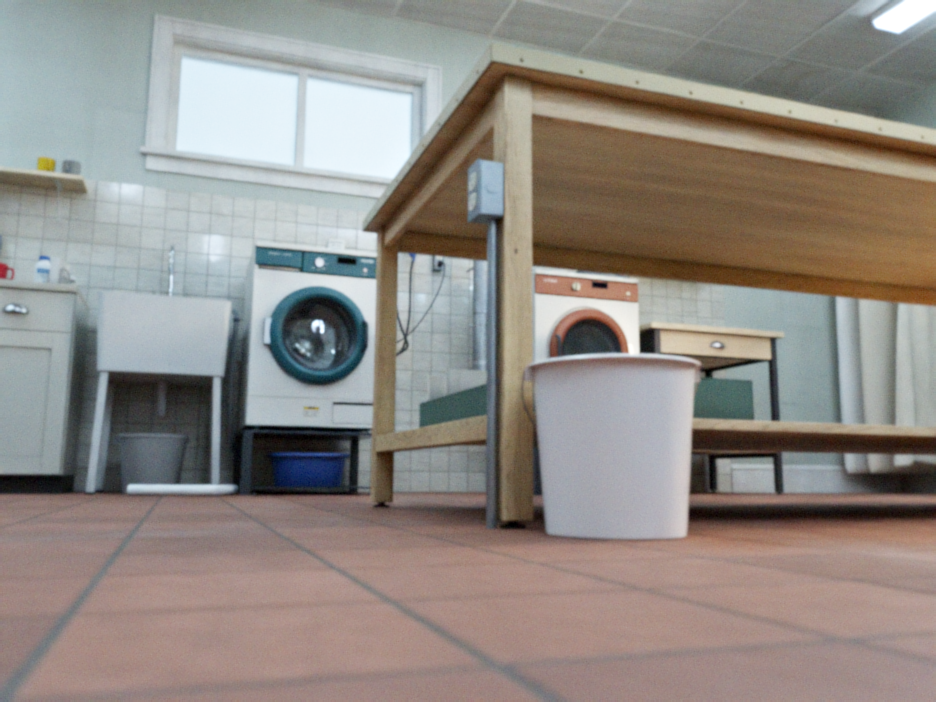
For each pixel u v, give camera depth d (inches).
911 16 179.46
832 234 96.63
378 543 41.94
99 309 136.04
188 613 20.44
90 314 156.46
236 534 47.46
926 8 176.37
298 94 180.03
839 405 215.33
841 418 210.02
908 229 94.47
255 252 143.54
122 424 155.59
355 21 184.16
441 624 19.20
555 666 15.04
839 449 99.10
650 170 76.94
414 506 92.88
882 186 80.66
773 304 212.74
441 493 163.03
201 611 20.76
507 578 27.96
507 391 55.14
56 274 139.62
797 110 65.74
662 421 46.14
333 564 32.14
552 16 186.05
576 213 89.66
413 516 70.04
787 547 41.44
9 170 148.27
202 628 18.47
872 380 202.78
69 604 21.83
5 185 154.67
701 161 74.65
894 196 83.49
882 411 201.62
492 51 56.95
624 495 45.37
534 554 36.66
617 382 45.87
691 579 28.08
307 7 180.74
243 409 147.32
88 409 153.97
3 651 15.94
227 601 22.42
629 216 90.54
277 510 79.73
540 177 78.95
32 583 25.76
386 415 91.35
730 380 66.34
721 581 27.60
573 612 21.05
